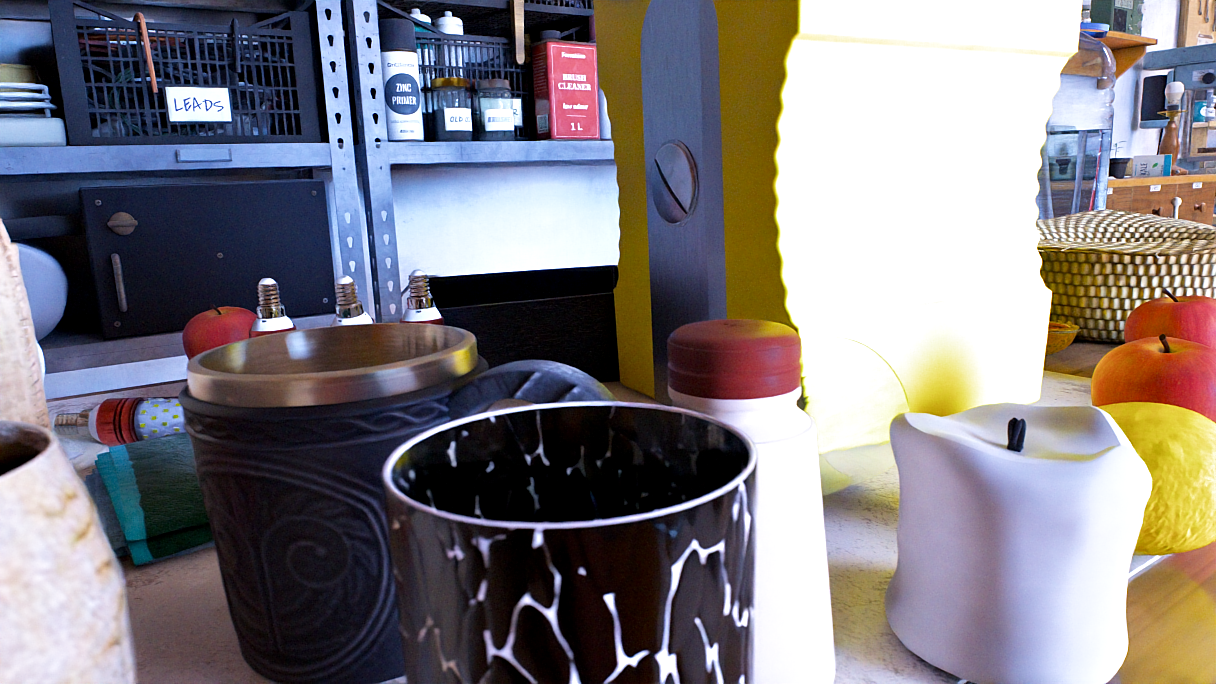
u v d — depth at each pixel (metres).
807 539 0.224
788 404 0.223
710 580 0.134
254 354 0.287
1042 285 0.506
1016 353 0.499
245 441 0.225
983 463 0.223
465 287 0.775
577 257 1.966
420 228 1.734
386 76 1.276
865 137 0.430
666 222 0.510
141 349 1.123
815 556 0.227
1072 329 0.639
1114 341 0.690
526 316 0.598
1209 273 0.643
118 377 1.457
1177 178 2.727
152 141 1.113
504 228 1.845
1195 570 0.302
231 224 1.173
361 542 0.235
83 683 0.130
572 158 1.463
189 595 0.311
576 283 0.804
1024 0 0.444
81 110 1.061
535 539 0.123
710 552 0.133
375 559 0.238
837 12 0.388
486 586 0.127
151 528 0.333
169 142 1.124
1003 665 0.228
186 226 1.141
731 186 0.446
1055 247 0.621
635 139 0.533
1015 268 0.497
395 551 0.143
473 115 1.432
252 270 1.199
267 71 1.265
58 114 1.348
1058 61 0.475
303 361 0.302
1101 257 0.669
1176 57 3.194
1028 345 0.503
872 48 0.409
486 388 0.240
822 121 0.416
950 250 0.473
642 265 0.551
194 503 0.349
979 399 0.491
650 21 0.493
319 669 0.244
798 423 0.225
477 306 0.587
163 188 1.117
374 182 1.268
